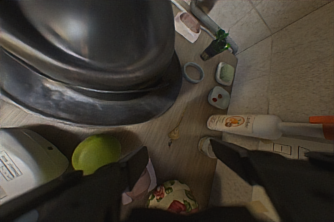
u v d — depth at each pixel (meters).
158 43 0.087
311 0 0.226
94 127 0.139
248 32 0.322
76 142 0.139
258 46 0.335
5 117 0.113
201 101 0.265
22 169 0.087
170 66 0.222
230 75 0.291
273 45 0.290
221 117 0.235
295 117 0.183
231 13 0.284
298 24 0.257
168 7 0.075
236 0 0.255
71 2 0.052
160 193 0.158
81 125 0.132
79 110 0.140
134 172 0.056
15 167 0.086
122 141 0.166
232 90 0.342
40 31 0.060
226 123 0.211
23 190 0.083
